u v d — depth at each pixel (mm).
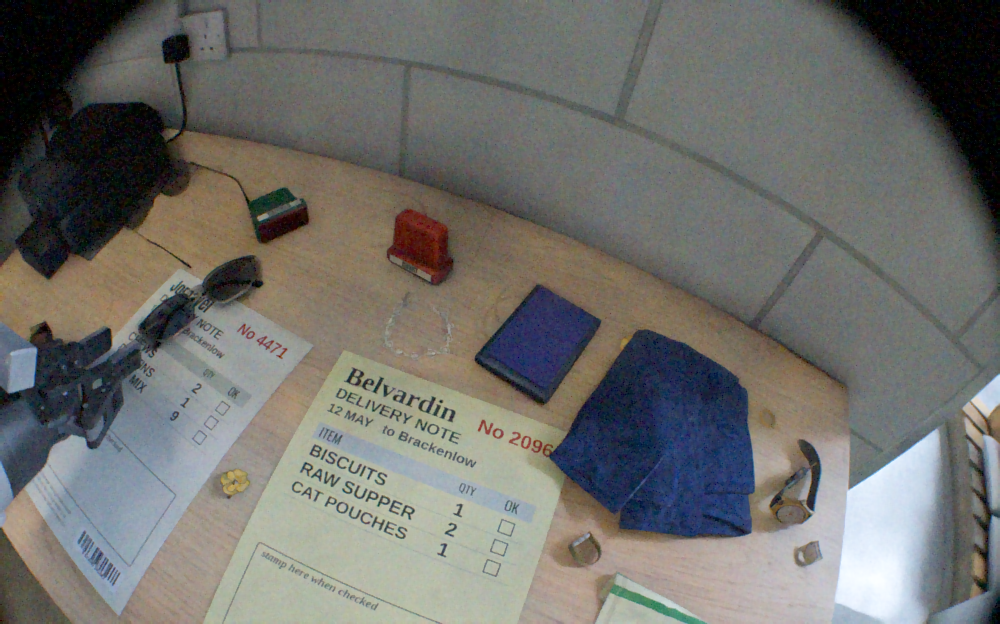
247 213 501
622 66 346
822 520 405
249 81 489
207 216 494
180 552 319
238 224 490
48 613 792
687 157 395
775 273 446
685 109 355
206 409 378
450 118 465
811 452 428
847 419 473
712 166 390
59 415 232
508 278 491
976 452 1337
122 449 347
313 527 347
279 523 344
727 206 416
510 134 457
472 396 420
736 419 421
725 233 442
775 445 439
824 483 426
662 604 345
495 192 529
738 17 254
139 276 440
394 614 326
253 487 355
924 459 1434
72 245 420
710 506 380
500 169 500
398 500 367
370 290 462
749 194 393
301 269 465
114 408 283
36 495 304
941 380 402
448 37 379
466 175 524
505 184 514
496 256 504
